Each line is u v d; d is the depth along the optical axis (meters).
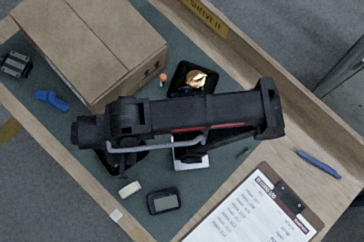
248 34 2.110
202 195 1.024
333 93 1.433
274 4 2.167
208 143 0.826
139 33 0.964
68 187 1.848
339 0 2.200
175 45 1.127
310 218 1.027
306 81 2.063
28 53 1.092
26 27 0.950
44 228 1.795
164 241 0.989
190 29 1.146
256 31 2.118
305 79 2.065
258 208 1.024
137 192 1.015
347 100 1.401
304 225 1.020
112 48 0.948
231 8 2.144
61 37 0.946
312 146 1.080
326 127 1.066
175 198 1.004
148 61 0.958
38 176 1.851
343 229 1.881
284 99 1.109
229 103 0.643
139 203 1.009
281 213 1.024
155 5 1.158
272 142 1.075
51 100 1.056
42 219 1.804
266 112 0.634
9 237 1.775
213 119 0.638
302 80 2.063
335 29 2.152
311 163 1.068
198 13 1.128
